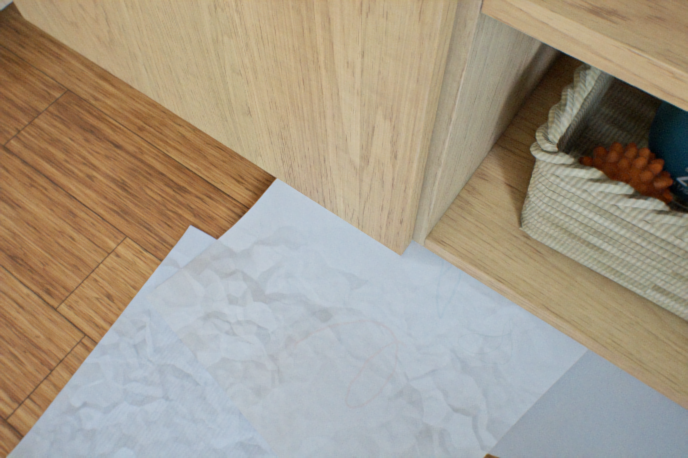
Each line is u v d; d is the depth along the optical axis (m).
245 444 0.542
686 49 0.263
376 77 0.356
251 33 0.404
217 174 0.672
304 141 0.478
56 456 0.534
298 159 0.510
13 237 0.640
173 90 0.563
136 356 0.577
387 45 0.328
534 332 0.551
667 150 0.481
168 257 0.626
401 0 0.296
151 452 0.540
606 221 0.433
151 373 0.572
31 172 0.677
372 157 0.431
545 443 0.538
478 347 0.563
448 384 0.561
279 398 0.559
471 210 0.536
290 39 0.381
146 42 0.518
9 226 0.646
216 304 0.601
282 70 0.416
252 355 0.578
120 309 0.602
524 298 0.498
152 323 0.593
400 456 0.536
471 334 0.565
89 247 0.634
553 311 0.493
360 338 0.583
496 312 0.560
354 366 0.572
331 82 0.390
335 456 0.536
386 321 0.584
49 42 0.763
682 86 0.262
